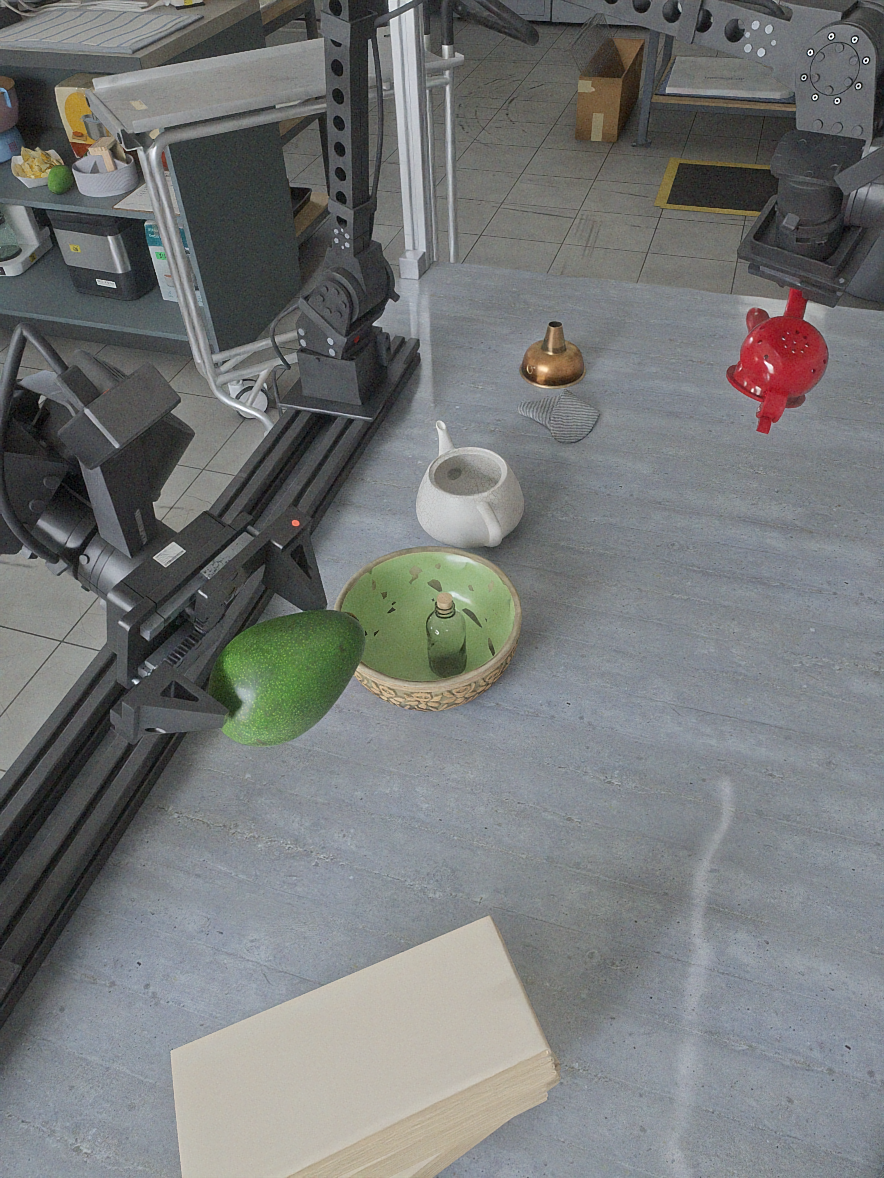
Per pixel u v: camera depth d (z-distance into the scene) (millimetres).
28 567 2156
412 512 1081
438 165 3961
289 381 2719
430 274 1533
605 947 697
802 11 644
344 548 1038
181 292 2157
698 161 3891
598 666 899
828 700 860
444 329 1396
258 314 2892
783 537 1028
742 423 1191
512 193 3708
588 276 3152
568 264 3225
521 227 3465
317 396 1183
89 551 486
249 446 2484
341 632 500
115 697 870
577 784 802
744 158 3906
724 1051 641
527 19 5635
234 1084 514
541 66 4989
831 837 757
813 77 651
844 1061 633
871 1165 588
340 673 498
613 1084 628
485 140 4170
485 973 538
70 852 726
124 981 690
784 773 804
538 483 1113
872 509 1058
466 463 1068
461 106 4535
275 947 705
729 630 929
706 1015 658
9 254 3047
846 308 1403
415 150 1403
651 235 3377
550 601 967
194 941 710
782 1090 622
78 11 2415
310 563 526
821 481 1099
